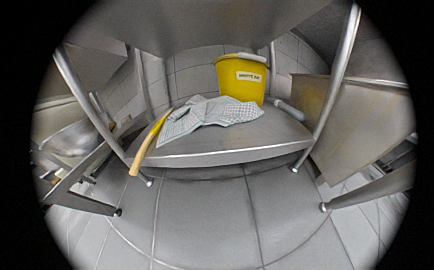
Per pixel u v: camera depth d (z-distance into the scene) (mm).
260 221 125
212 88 392
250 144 109
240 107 157
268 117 184
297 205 121
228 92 227
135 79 169
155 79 247
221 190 212
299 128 149
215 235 105
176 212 145
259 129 138
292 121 180
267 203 163
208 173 256
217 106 198
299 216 91
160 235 69
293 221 89
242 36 102
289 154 287
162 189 195
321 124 86
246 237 95
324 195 89
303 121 208
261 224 117
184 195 193
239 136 123
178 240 75
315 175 169
